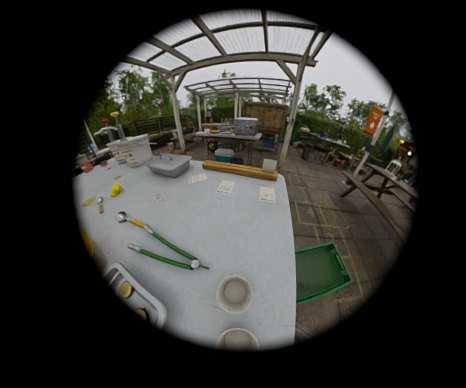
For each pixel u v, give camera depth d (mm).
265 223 261
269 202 330
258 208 306
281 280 144
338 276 509
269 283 141
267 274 156
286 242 215
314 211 1177
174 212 262
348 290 395
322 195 1466
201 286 127
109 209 208
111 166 484
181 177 420
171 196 315
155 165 376
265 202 329
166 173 398
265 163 423
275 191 382
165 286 111
